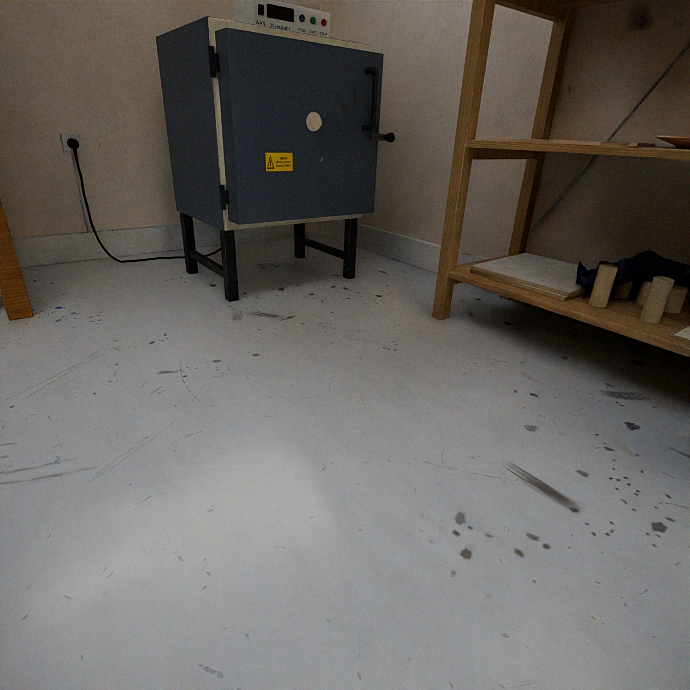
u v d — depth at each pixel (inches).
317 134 53.98
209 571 23.39
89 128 68.97
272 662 19.51
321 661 19.62
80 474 29.47
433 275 73.99
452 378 42.87
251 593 22.36
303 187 55.44
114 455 31.26
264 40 46.54
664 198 47.89
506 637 20.84
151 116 73.33
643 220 49.91
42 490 28.08
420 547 25.21
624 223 51.48
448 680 19.11
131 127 72.22
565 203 56.21
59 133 66.78
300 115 51.83
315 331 51.73
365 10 74.74
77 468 29.97
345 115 55.30
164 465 30.53
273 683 18.77
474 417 37.05
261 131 49.80
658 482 30.74
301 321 54.28
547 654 20.22
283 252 84.24
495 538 25.96
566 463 32.20
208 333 50.19
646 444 34.56
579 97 52.14
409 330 52.96
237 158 49.30
